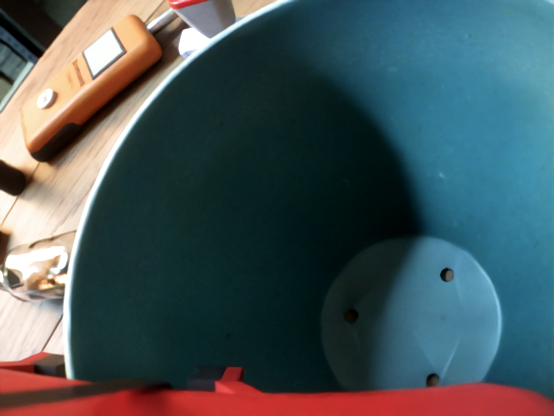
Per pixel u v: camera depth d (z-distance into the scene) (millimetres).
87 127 317
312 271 201
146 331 137
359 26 136
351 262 208
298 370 183
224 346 165
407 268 198
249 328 177
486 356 172
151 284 143
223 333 167
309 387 180
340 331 198
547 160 140
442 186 183
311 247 199
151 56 299
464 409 65
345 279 206
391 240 205
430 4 122
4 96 1753
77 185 298
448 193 183
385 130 173
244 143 162
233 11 216
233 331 171
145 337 135
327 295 206
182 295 155
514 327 166
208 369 122
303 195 188
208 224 165
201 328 159
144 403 71
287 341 188
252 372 168
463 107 153
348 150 181
